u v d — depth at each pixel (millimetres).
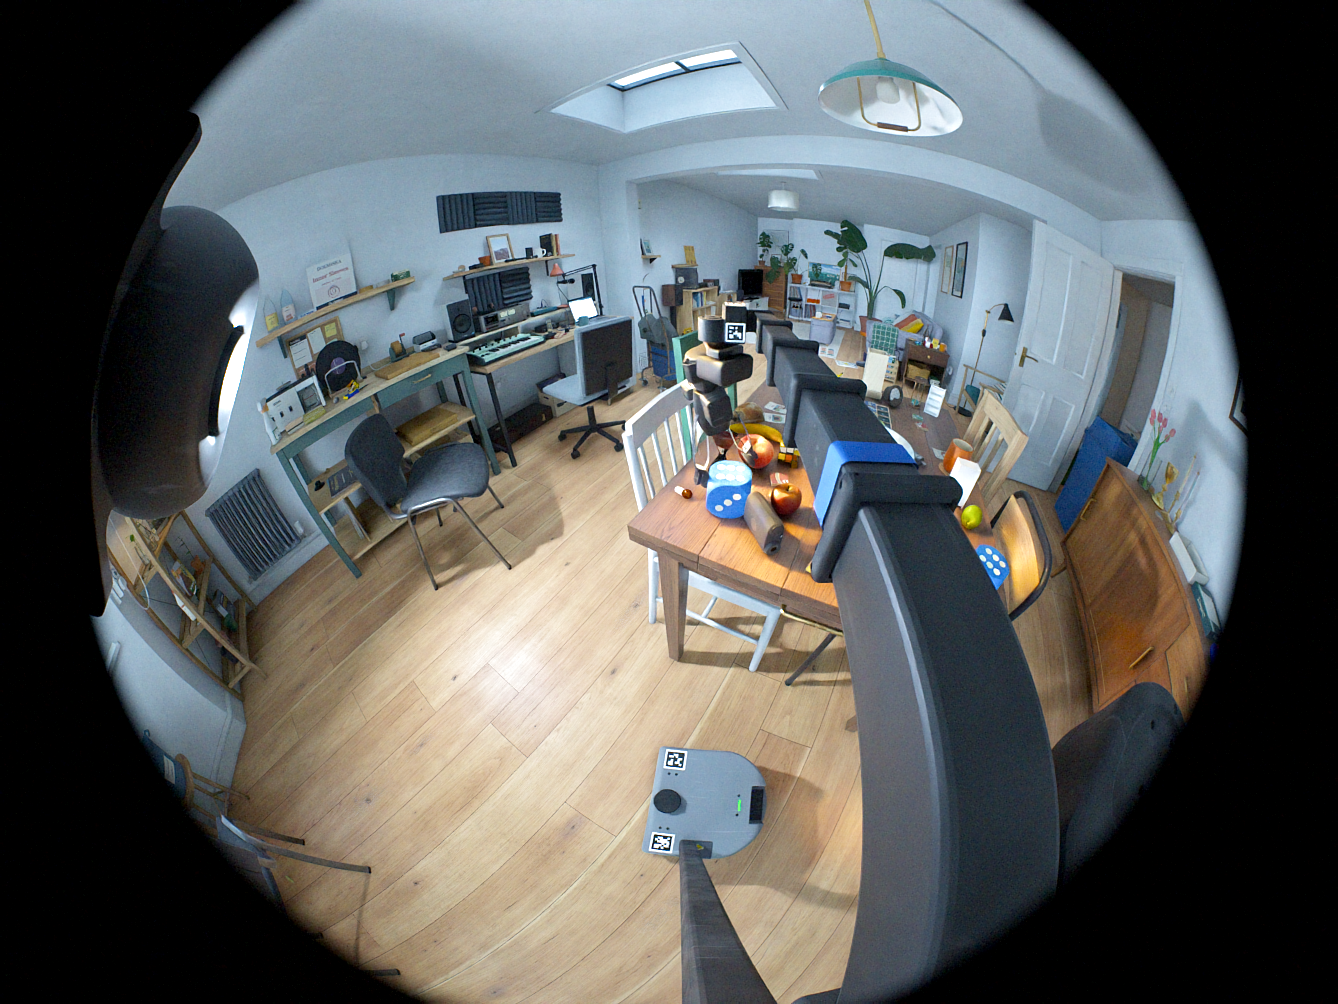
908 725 53
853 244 4742
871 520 105
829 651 1080
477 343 2326
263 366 971
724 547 640
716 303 4922
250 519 997
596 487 2025
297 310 1068
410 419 1972
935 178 1263
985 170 959
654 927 298
